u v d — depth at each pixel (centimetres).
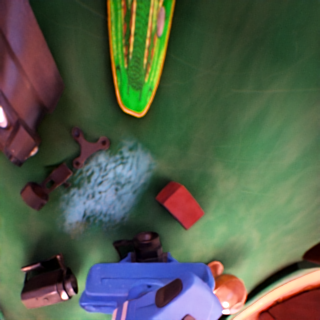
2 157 19.7
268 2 16.2
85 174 23.3
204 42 16.3
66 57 15.7
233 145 21.4
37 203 20.7
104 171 23.3
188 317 13.2
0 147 16.8
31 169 21.0
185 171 24.0
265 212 30.1
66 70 16.0
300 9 16.9
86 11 14.8
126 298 22.3
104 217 29.5
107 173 23.7
